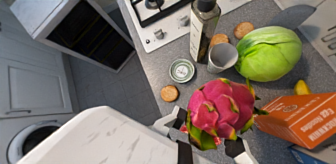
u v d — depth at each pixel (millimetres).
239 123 111
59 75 1428
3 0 1208
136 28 497
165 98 403
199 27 234
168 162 63
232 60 322
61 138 56
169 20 472
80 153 54
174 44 455
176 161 65
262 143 342
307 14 276
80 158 53
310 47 363
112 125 70
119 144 63
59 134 57
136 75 1476
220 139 357
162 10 451
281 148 331
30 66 1178
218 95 111
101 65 1234
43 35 726
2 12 1157
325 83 338
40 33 710
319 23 330
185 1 450
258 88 370
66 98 1384
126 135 68
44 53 1374
